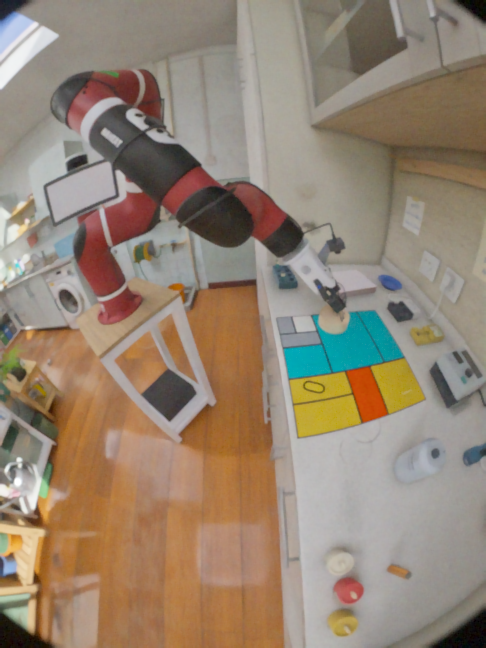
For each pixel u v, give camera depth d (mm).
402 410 293
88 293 1716
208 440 1066
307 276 400
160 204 244
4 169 840
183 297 2092
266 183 601
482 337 256
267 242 384
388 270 719
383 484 194
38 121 640
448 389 263
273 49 233
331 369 407
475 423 190
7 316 1912
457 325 357
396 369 372
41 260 1867
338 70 254
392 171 503
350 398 345
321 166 544
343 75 265
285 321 540
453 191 266
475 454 127
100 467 833
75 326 1966
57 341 1845
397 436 255
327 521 171
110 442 997
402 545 91
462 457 155
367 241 718
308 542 148
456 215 289
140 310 685
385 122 246
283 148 512
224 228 258
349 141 461
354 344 452
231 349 1637
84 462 830
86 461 840
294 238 371
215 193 226
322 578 91
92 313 708
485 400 211
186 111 1114
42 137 839
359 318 521
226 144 1382
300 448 287
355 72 242
